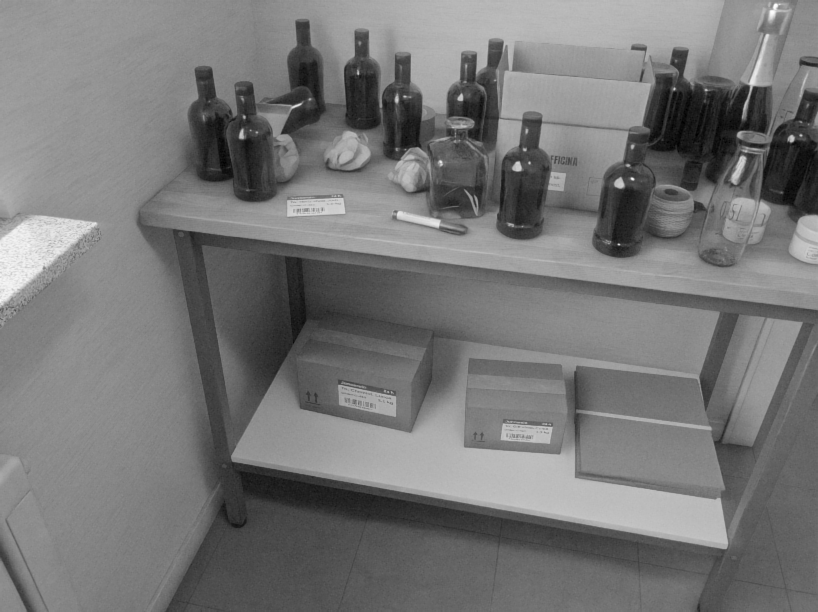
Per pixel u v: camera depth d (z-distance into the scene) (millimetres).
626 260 1160
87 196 1147
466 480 1594
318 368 1673
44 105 1023
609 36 1527
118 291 1270
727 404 1994
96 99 1137
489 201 1320
